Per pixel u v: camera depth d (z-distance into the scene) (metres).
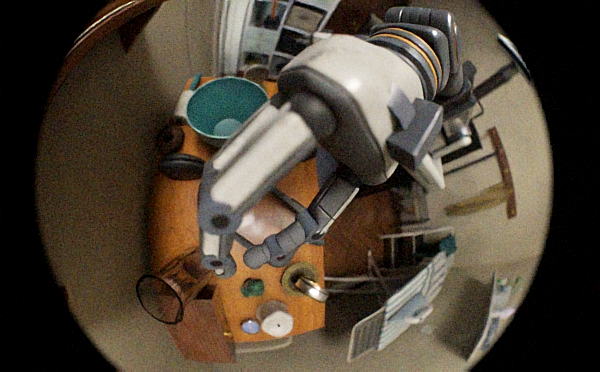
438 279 0.592
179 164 0.239
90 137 0.068
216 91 0.299
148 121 0.239
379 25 0.053
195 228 0.284
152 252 0.223
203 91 0.268
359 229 1.489
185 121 0.319
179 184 0.295
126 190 0.183
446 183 1.124
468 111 0.115
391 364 0.199
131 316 0.079
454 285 0.545
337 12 1.114
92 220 0.076
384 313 0.401
